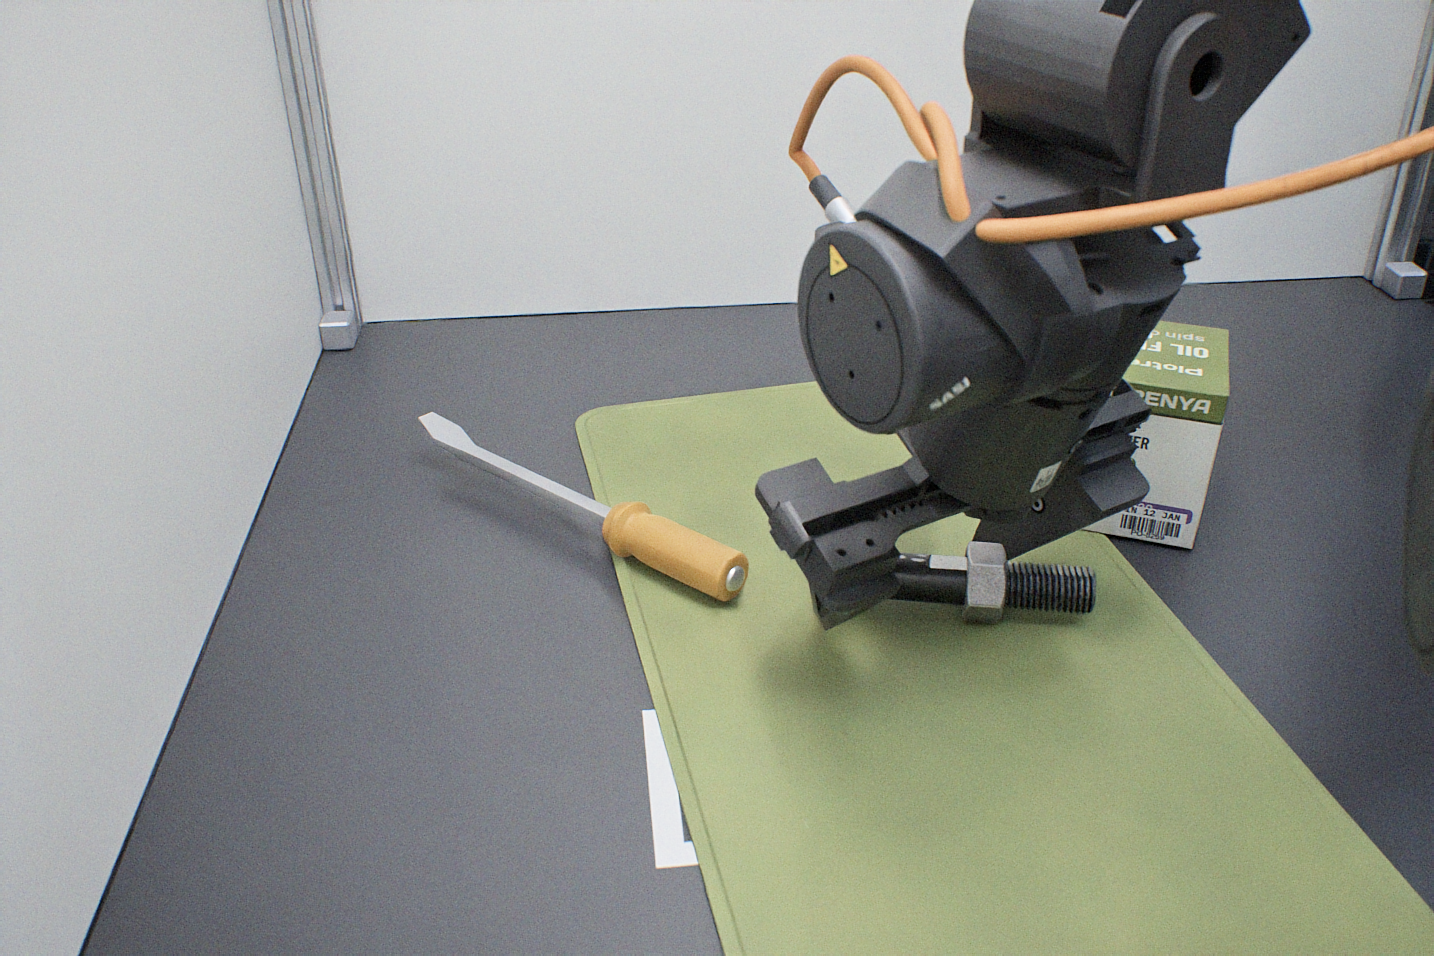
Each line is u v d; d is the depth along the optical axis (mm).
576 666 542
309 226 780
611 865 451
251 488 639
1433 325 806
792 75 777
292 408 724
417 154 784
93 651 446
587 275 830
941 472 473
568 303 839
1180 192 378
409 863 453
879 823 462
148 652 495
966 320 370
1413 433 694
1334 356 773
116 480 473
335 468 681
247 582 596
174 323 543
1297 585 581
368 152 781
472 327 827
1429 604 242
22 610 396
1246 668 534
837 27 765
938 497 488
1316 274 869
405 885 445
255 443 650
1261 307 833
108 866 449
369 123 772
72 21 457
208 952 422
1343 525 621
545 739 505
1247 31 373
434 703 523
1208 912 427
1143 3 349
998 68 390
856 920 426
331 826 468
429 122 775
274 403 688
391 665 544
